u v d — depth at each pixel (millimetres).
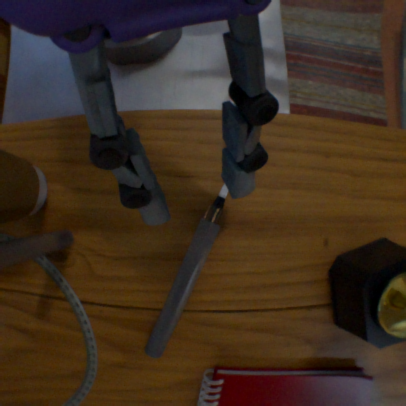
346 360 169
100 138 66
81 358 171
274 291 170
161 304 170
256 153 92
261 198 170
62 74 303
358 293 135
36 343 171
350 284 143
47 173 172
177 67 301
